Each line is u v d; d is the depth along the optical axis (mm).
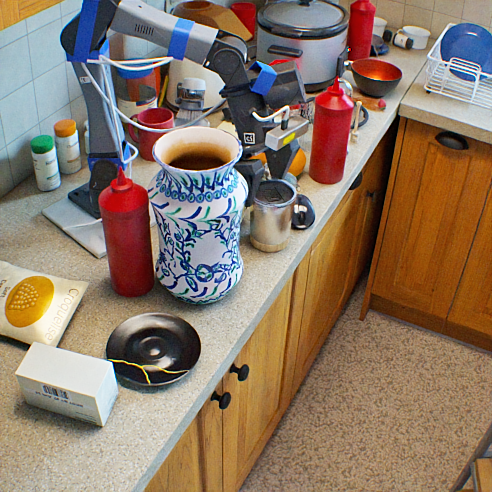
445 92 1740
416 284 2066
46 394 829
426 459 1825
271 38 1568
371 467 1805
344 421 1939
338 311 2056
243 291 1072
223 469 1350
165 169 880
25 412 853
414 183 1838
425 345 2196
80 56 956
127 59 1407
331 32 1548
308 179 1341
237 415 1301
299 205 1208
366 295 2196
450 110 1649
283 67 993
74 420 851
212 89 1504
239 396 1293
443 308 2067
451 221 1862
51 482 769
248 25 1893
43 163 1227
